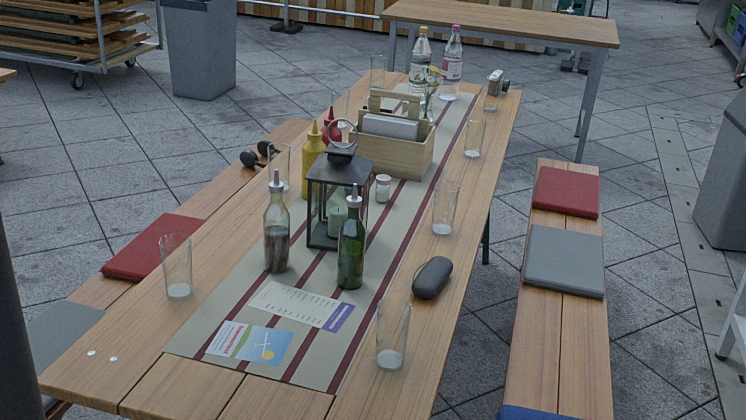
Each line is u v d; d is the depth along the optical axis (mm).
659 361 2573
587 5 5953
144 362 1266
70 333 1725
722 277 3148
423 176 2066
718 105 5549
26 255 2923
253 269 1564
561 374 1756
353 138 2042
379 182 1873
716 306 2930
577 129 4636
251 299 1460
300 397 1212
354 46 6453
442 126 2485
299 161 2126
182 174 3734
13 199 3355
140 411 1158
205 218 2359
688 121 5141
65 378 1215
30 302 2636
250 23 7001
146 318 1382
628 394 2399
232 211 1808
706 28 7787
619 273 3120
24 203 3327
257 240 1684
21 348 612
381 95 2029
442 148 2297
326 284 1530
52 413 1523
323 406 1196
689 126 5032
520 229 3434
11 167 3669
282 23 6885
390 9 4174
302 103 4910
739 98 3253
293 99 4975
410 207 1895
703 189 3556
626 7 9319
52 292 2702
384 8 6784
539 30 3925
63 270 2842
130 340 1318
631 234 3465
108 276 2010
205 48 4618
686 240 3445
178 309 1415
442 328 1418
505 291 2925
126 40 4975
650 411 2330
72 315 1790
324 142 1929
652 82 6033
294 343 1339
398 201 1921
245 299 1459
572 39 3806
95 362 1257
